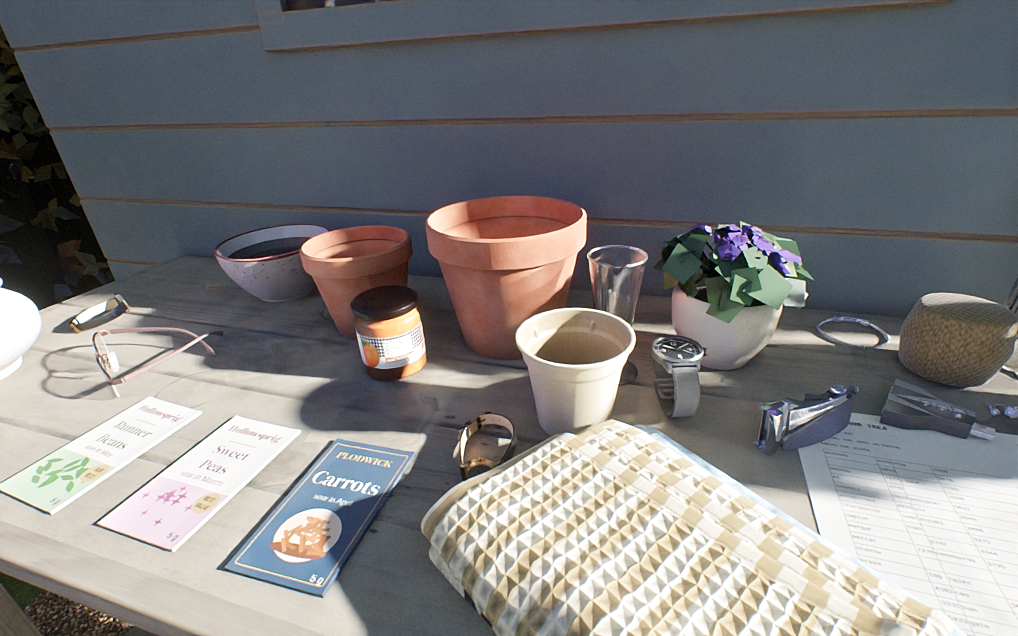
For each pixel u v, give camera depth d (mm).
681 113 548
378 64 630
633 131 573
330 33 623
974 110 473
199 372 531
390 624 280
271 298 675
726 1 484
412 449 407
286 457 406
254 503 364
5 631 640
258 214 804
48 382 528
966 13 442
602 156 596
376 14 595
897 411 397
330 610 289
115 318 645
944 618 234
